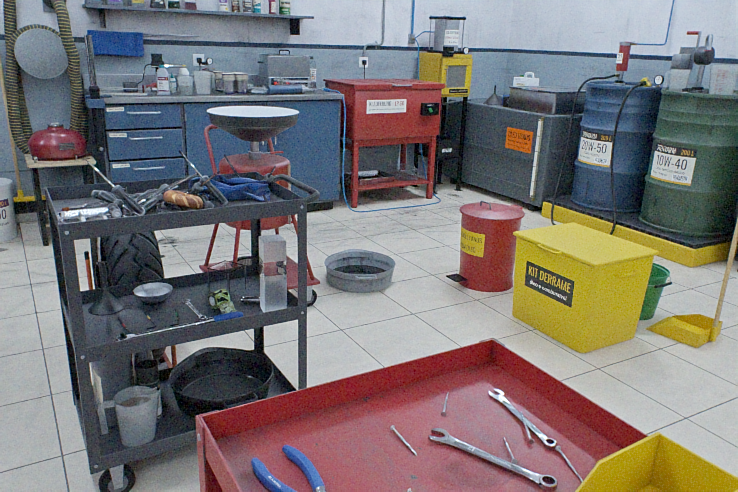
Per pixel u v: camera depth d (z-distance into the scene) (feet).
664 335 9.948
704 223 13.357
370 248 13.562
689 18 14.808
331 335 9.593
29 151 12.810
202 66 15.491
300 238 6.210
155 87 14.821
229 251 13.087
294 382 8.273
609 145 14.764
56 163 12.615
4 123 13.792
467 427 2.892
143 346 5.739
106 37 14.076
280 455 2.659
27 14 13.429
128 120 13.165
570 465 2.644
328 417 2.931
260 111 10.430
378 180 17.202
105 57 14.382
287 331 9.673
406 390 3.175
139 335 5.897
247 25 15.744
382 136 16.385
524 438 2.828
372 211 16.415
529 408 3.059
